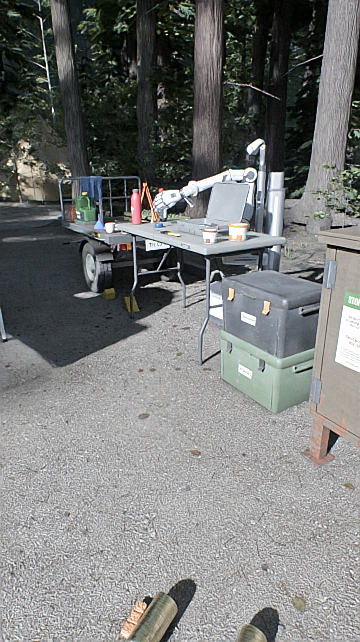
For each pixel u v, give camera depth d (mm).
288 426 1972
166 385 2348
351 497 1549
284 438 1886
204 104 6530
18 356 2721
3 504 1530
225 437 1896
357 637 1092
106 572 1271
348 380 1495
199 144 6763
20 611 1162
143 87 9116
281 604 1175
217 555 1319
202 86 6457
